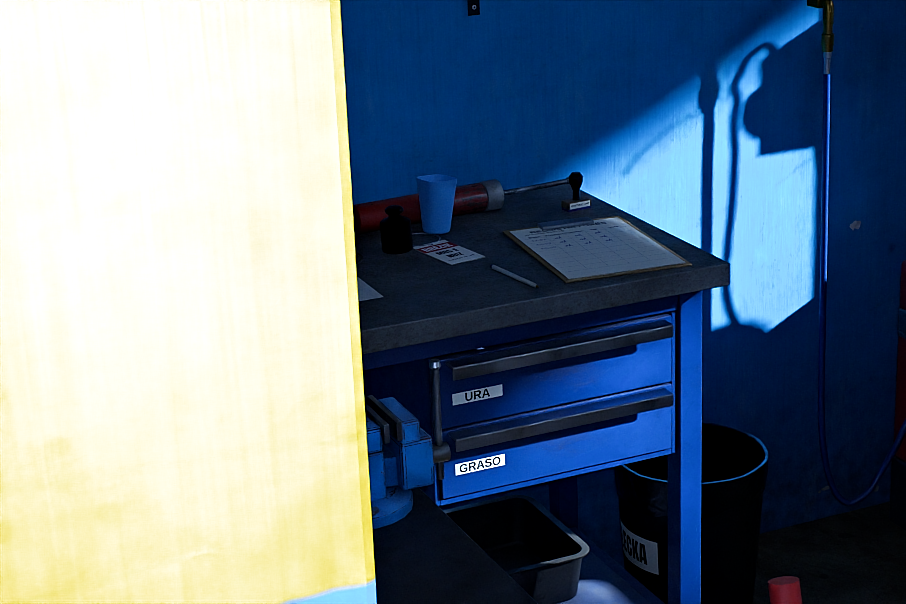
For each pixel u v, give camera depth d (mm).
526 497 3541
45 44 376
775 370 3864
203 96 393
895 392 4019
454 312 2814
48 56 377
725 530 3442
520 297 2870
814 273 3832
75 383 400
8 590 408
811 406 3933
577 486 3741
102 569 416
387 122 3329
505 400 2940
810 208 3778
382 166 3351
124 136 388
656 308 3015
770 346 3840
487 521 3529
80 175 387
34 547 407
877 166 3818
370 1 3247
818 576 3778
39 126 380
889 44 3739
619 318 2991
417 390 2936
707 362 3785
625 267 2978
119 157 389
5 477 400
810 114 3709
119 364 403
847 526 3994
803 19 3635
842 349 3922
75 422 403
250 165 402
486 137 3421
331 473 433
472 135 3408
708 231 3690
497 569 2030
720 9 3550
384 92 3309
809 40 3656
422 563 2051
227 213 403
